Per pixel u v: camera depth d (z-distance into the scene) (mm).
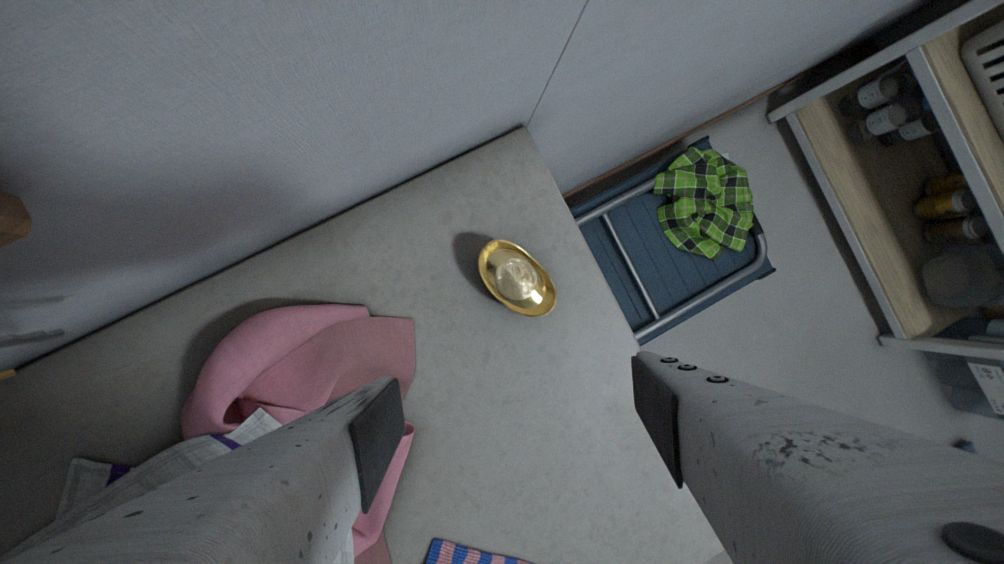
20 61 94
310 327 286
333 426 78
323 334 290
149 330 291
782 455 52
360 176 266
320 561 65
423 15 148
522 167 326
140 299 279
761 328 1320
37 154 121
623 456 328
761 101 1347
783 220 1342
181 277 278
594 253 1125
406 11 141
